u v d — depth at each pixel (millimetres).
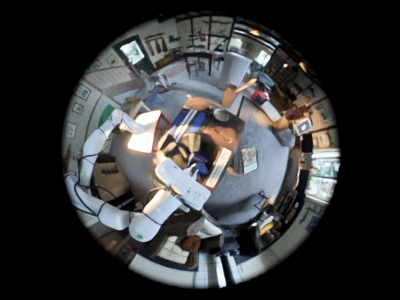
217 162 342
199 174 318
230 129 386
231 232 639
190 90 1072
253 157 661
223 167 340
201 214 580
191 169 250
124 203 501
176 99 1052
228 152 346
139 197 888
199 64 987
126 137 997
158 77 643
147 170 948
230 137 357
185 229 328
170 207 126
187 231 301
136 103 570
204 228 451
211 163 371
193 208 165
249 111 1035
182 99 1050
